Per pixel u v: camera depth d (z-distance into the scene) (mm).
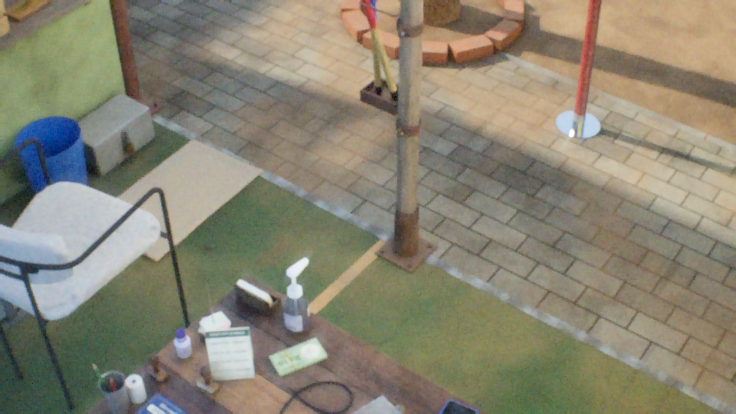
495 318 3498
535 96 4574
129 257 3052
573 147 4269
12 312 3474
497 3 5240
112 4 4093
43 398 3212
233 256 3757
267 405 2145
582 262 3713
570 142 4297
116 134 4109
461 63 4795
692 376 3265
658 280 3630
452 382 3275
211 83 4679
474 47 4781
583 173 4129
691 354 3342
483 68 4760
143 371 2219
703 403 3173
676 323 3459
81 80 4116
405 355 3370
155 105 4507
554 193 4029
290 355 2247
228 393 2171
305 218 3923
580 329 3449
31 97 3915
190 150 4257
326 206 3976
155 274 3681
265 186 4079
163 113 4493
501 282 3637
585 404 3189
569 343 3400
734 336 3400
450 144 4290
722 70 4762
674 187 4053
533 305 3544
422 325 3477
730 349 3353
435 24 5036
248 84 4668
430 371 3313
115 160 4167
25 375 3289
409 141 3389
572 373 3294
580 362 3331
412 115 3318
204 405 2144
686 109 4495
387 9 5174
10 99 3823
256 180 4110
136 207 2924
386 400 2153
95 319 3500
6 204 4002
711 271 3661
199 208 3958
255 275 3677
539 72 4731
